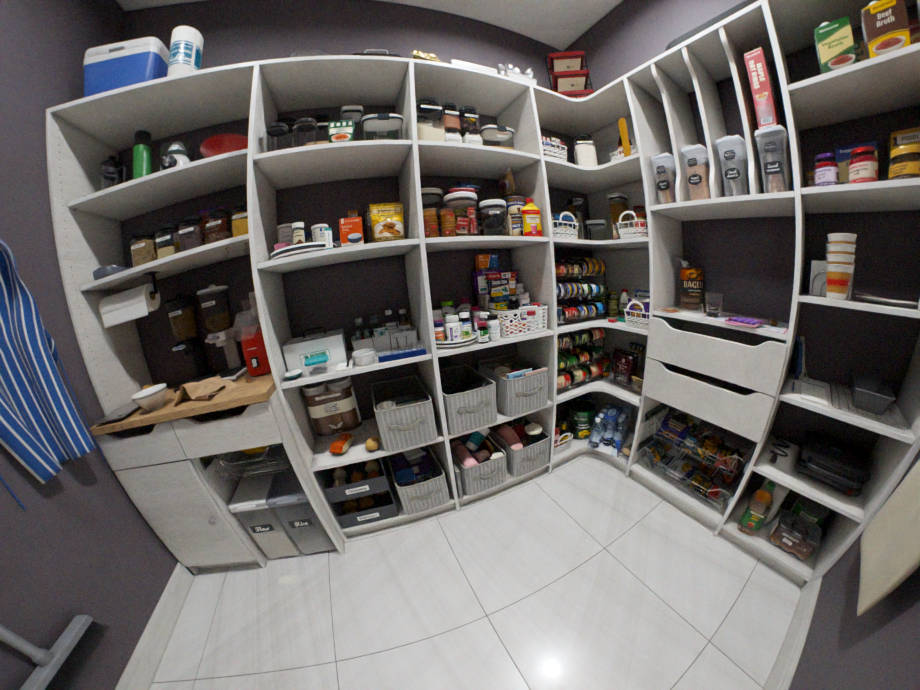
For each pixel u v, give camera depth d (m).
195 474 0.665
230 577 0.754
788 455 0.652
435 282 1.371
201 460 0.707
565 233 1.248
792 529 0.532
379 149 0.838
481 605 0.796
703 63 0.532
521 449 1.382
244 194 0.872
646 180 0.924
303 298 1.125
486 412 1.236
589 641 0.581
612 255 1.586
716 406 0.834
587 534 1.066
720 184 0.691
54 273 0.320
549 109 1.143
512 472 1.437
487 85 0.935
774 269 0.715
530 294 1.417
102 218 0.486
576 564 0.920
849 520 0.351
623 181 1.276
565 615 0.703
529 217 1.140
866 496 0.317
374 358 1.042
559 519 1.192
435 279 1.367
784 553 0.524
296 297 1.109
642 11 0.670
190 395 0.681
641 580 0.758
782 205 0.513
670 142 0.960
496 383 1.348
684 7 0.507
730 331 0.954
